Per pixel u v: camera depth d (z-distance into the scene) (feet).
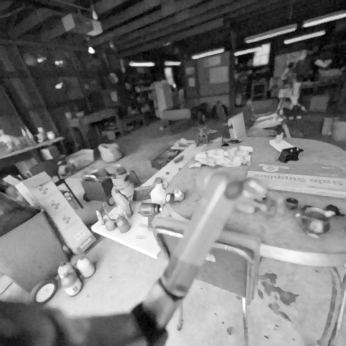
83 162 12.380
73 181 10.558
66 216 5.120
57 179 7.029
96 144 16.419
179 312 3.359
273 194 1.661
